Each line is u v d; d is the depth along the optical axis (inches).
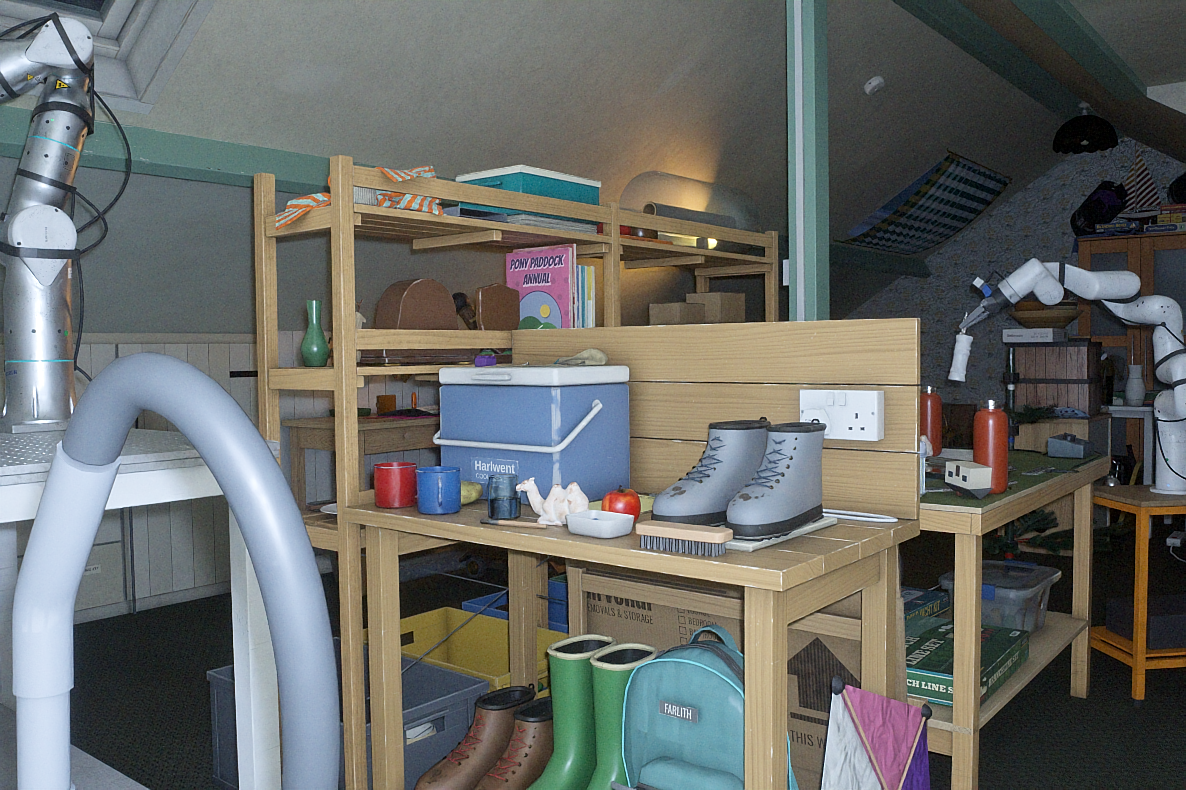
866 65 187.00
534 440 74.90
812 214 126.61
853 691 62.57
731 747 61.20
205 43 112.79
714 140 187.06
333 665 22.44
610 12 140.24
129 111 116.10
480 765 77.68
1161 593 161.73
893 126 216.95
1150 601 119.26
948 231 285.45
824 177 128.13
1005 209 301.99
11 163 115.26
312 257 161.93
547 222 95.58
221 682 92.20
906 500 67.05
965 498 83.76
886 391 67.66
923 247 294.32
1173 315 113.55
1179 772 93.23
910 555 195.94
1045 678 121.46
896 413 67.27
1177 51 149.63
